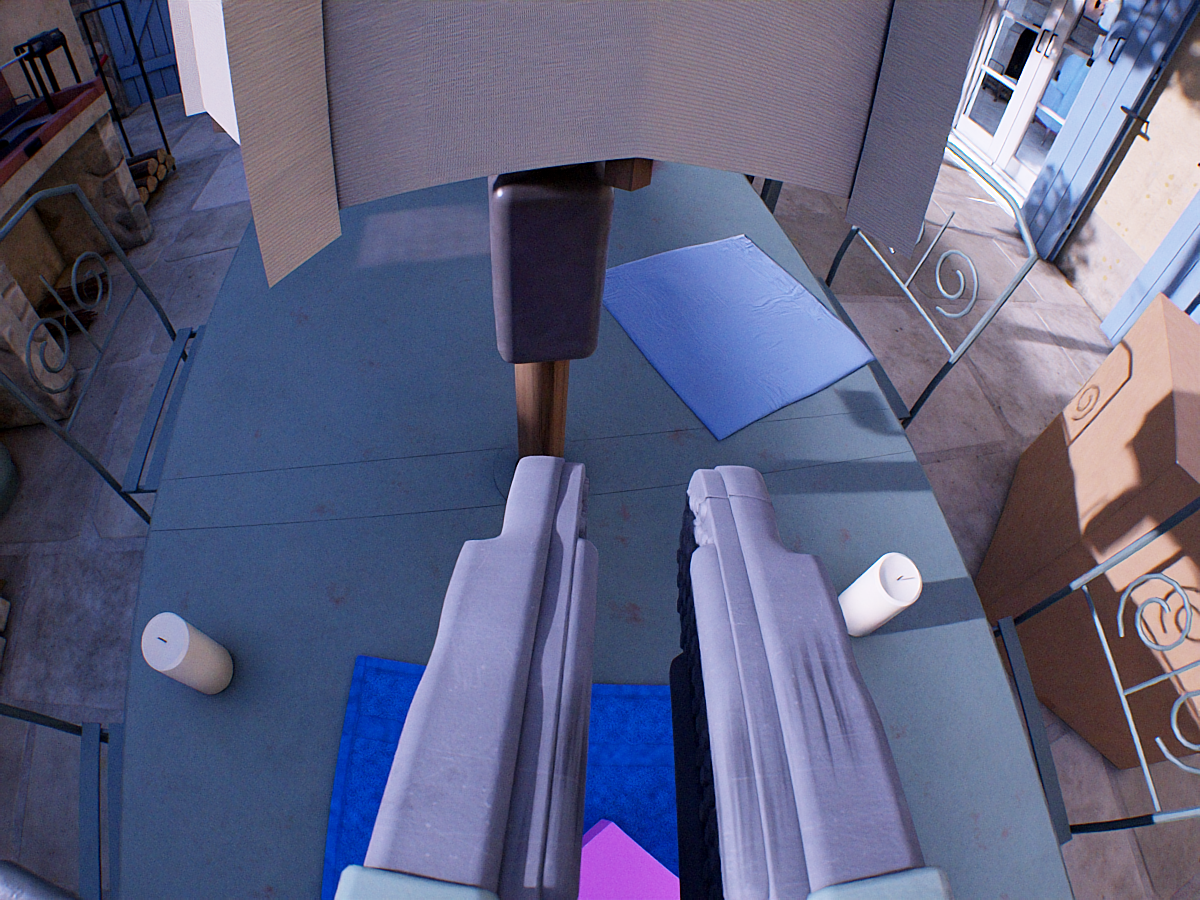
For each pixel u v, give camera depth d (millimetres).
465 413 608
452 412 607
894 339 1866
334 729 404
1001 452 1600
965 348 906
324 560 495
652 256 790
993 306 834
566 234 311
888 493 585
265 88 107
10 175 1048
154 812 325
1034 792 379
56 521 1184
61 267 1845
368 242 778
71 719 892
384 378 628
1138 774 942
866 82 142
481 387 630
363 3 105
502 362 654
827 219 2307
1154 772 938
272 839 337
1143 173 1764
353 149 136
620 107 129
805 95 139
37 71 1213
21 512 1177
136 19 2490
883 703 446
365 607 473
